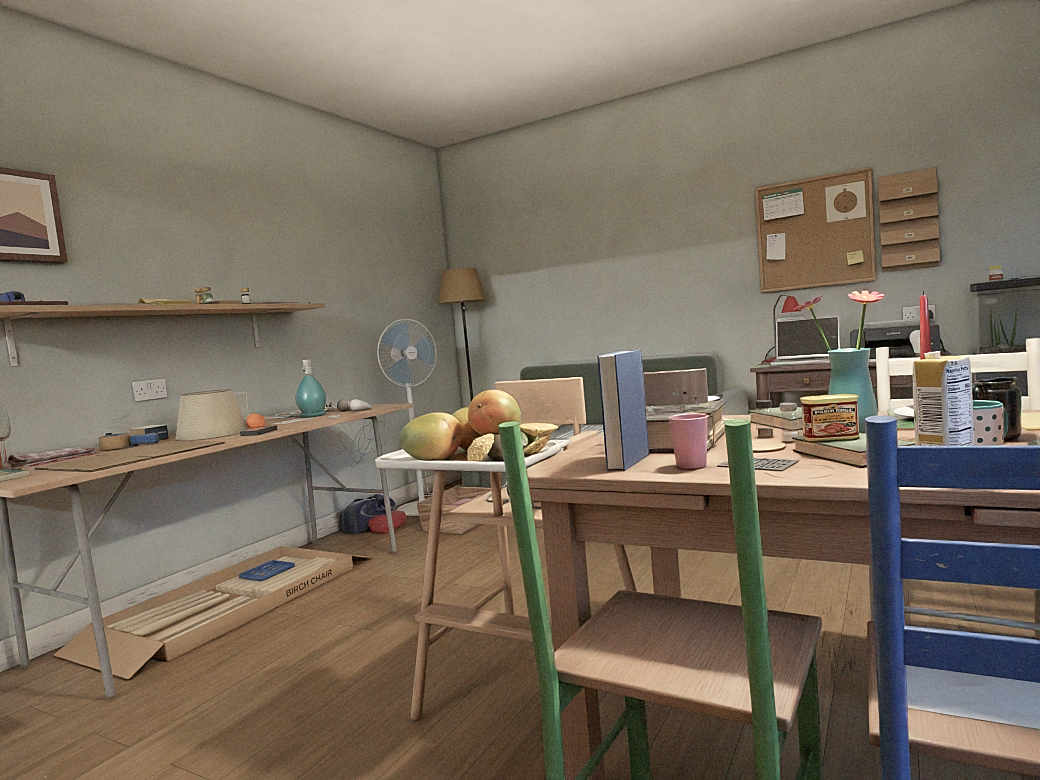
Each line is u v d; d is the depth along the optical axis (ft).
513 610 7.453
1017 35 10.318
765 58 12.116
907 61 11.060
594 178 14.020
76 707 6.826
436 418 5.289
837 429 4.180
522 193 14.903
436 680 6.688
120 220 9.276
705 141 12.815
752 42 11.342
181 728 6.245
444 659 7.113
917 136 11.119
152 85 9.757
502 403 5.098
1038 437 4.180
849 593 7.798
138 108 9.560
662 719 5.679
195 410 8.695
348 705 6.374
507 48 10.668
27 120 8.314
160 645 7.645
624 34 10.557
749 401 13.005
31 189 8.254
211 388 10.415
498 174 15.146
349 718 6.147
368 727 5.973
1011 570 2.512
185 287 10.094
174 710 6.584
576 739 4.654
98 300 8.979
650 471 4.249
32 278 8.297
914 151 11.165
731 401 11.602
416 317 14.975
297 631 8.188
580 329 14.608
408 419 14.596
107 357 9.054
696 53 11.589
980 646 2.627
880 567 2.697
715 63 12.131
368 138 13.802
